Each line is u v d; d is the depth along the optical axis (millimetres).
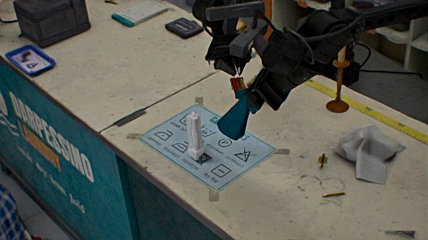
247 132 1514
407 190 1314
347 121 1528
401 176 1351
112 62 1840
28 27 1934
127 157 1475
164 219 1629
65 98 1694
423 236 1206
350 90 1639
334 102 1572
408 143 1443
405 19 1211
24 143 2327
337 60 1502
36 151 2244
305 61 1165
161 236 1704
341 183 1345
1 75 2149
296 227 1247
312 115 1557
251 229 1250
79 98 1690
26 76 1812
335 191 1326
